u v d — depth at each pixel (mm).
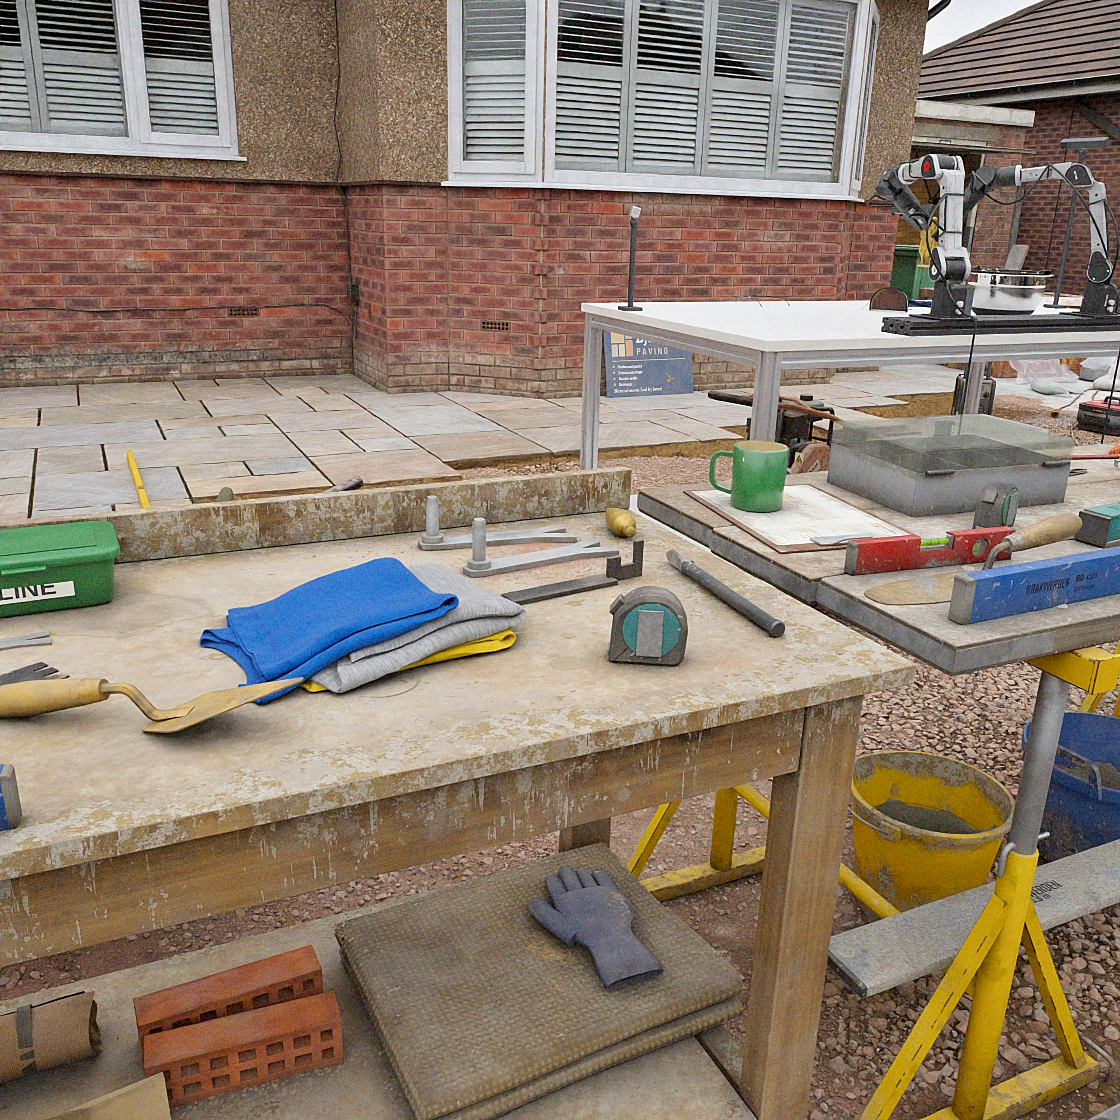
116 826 689
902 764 1944
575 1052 1156
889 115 7690
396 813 814
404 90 6151
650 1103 1160
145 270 6716
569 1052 1152
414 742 809
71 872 713
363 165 6559
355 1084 1174
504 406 6393
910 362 2724
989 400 6423
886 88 7605
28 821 692
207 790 735
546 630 1035
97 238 6542
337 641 910
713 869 1925
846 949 1391
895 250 9712
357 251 7015
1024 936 1337
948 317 2741
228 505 1227
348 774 761
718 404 6668
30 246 6394
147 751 785
